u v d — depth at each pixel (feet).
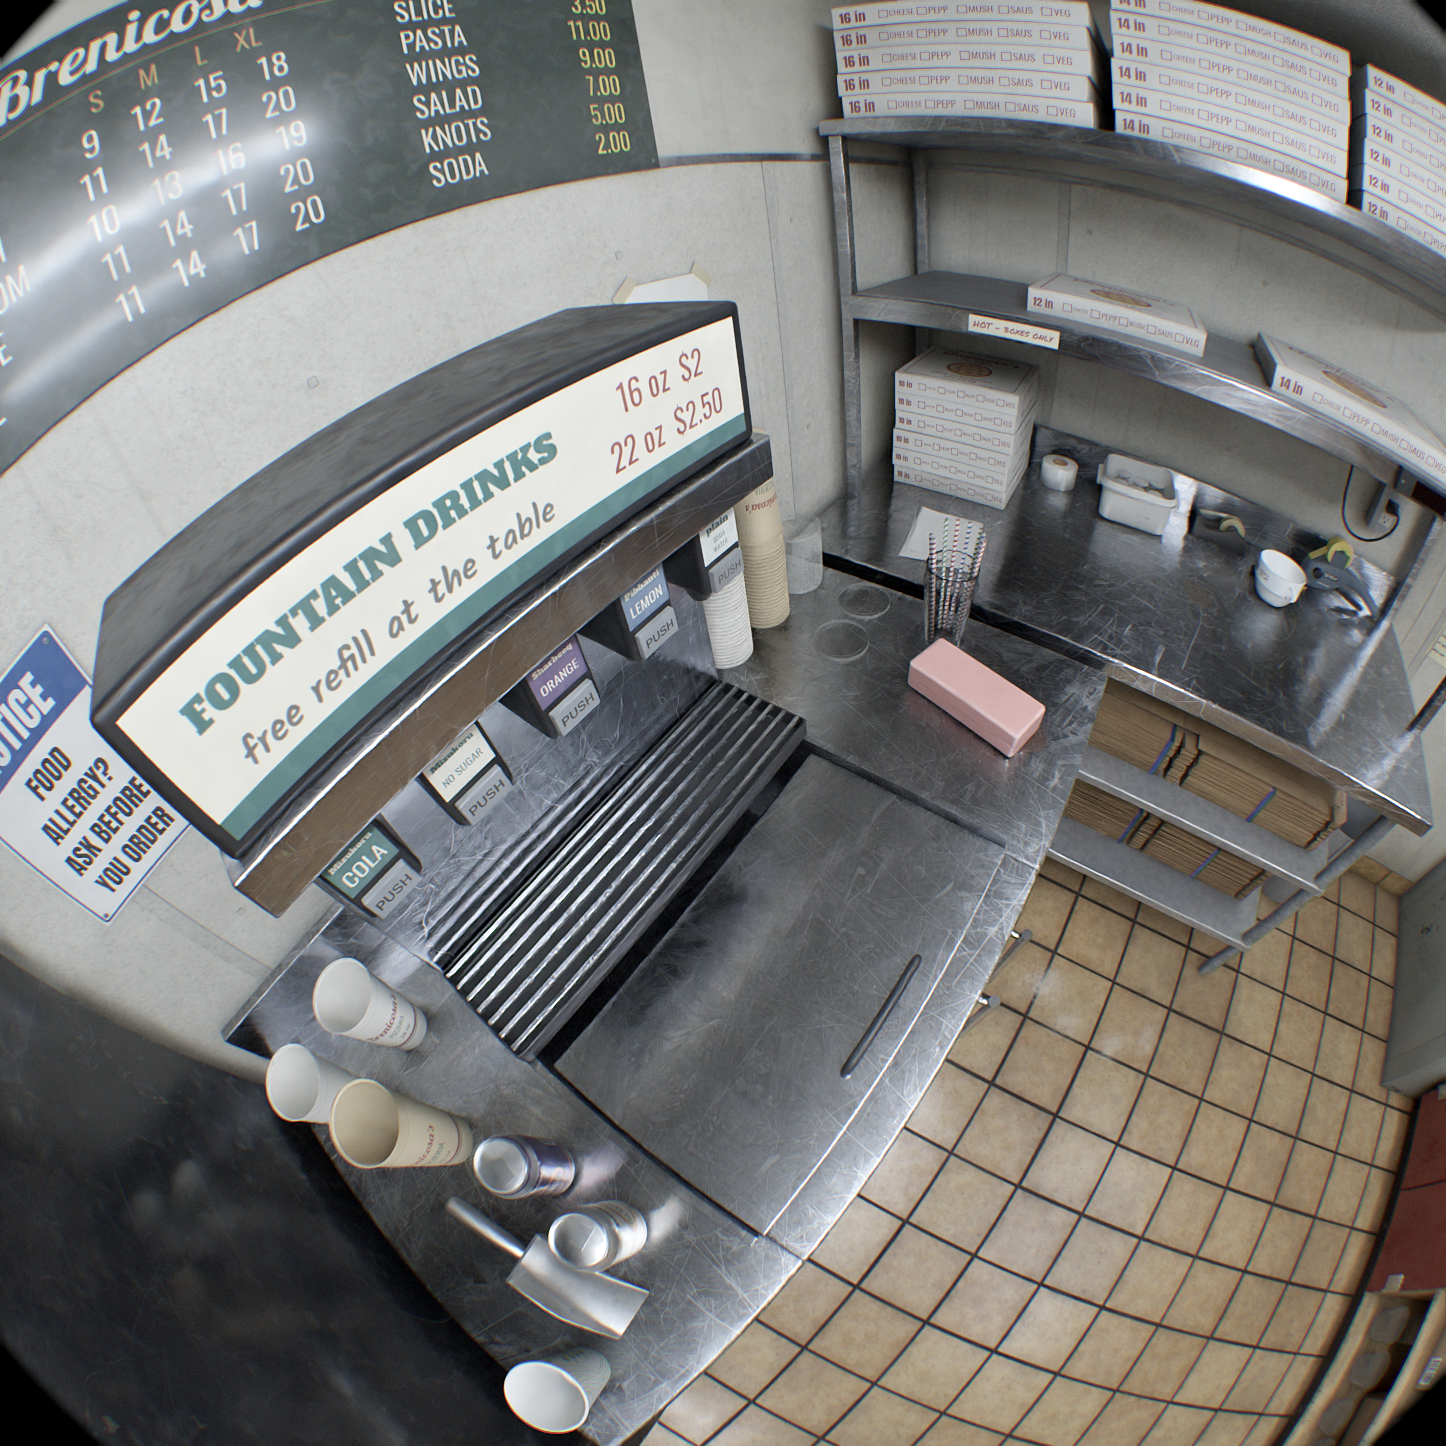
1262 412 1.931
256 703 0.812
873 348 3.839
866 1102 1.682
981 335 2.727
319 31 0.610
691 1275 1.324
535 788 2.078
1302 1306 1.421
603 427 1.226
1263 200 1.457
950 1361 2.325
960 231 3.402
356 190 1.067
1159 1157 3.050
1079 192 2.633
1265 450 2.944
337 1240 1.200
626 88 1.485
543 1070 1.784
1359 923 3.673
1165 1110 3.306
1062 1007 4.163
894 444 4.043
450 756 1.295
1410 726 2.098
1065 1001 4.191
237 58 0.493
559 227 1.689
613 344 1.160
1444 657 2.415
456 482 0.997
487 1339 1.118
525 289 1.731
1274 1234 2.109
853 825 2.380
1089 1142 3.332
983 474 3.768
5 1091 0.399
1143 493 3.375
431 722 1.127
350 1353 0.720
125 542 1.002
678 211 2.044
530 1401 0.832
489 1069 1.861
